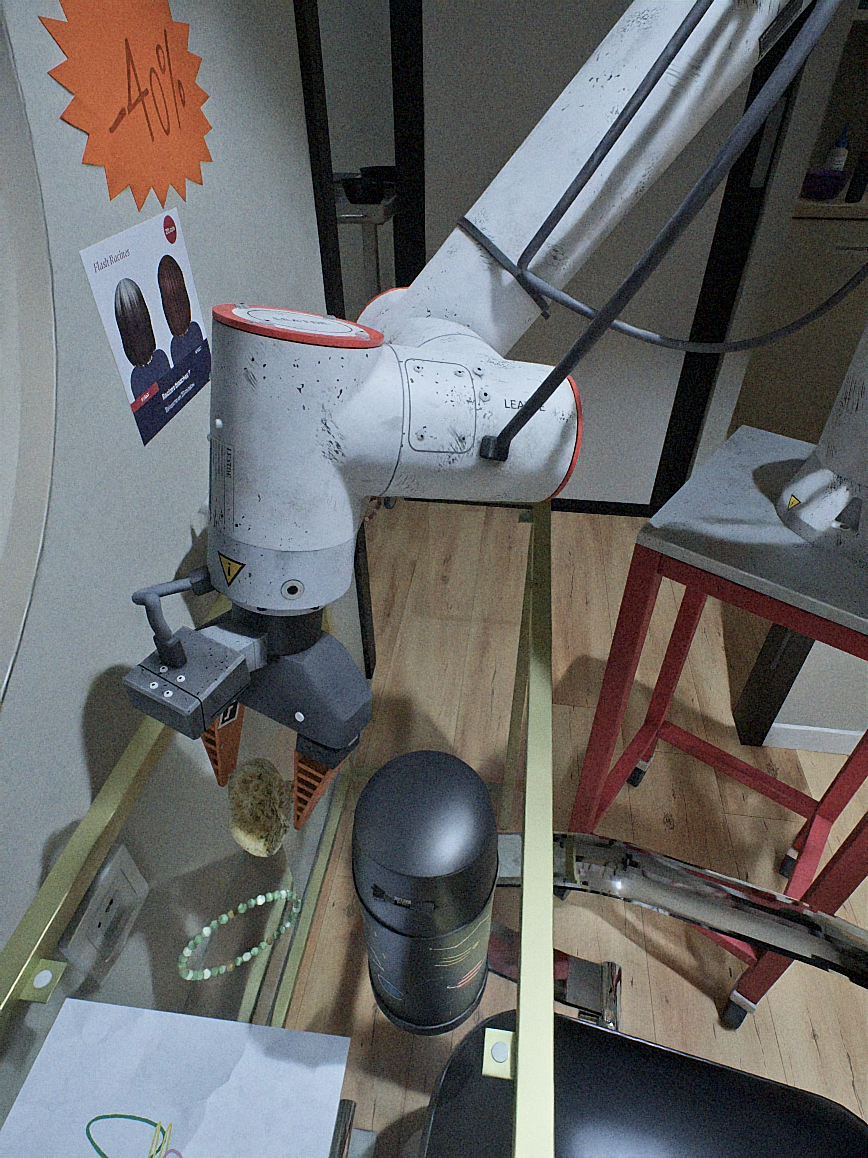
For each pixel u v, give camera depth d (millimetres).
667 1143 578
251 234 708
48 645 442
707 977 1094
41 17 390
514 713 1070
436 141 1610
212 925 337
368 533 2112
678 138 370
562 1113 594
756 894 558
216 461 307
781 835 1293
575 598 1858
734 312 1769
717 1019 1046
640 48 347
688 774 1403
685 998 1070
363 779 1253
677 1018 1047
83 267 446
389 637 1734
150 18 497
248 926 874
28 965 388
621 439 2039
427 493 341
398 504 2249
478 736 1482
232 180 653
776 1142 580
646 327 1819
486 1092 615
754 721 1409
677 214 229
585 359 1897
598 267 1739
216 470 309
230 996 830
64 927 418
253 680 374
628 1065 626
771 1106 602
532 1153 319
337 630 1220
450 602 1845
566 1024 656
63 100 415
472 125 1579
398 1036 1029
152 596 286
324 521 316
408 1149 893
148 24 495
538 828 453
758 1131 586
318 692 357
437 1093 635
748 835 1293
